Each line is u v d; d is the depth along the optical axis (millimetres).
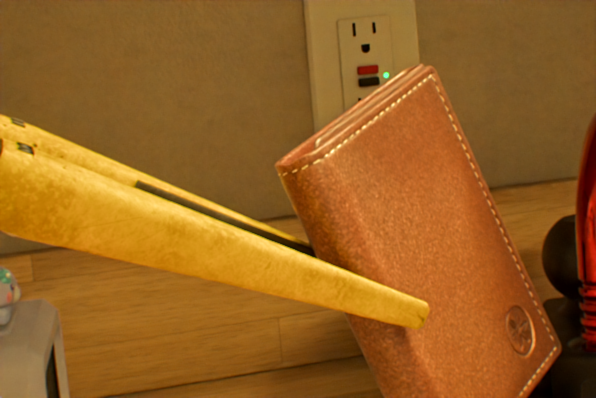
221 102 837
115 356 818
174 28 824
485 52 884
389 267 414
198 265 375
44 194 348
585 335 658
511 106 893
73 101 811
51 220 350
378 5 854
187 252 373
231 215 430
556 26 897
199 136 835
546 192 889
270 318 843
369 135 423
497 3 883
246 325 839
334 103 852
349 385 804
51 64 805
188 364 831
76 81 810
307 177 403
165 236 368
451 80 879
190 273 376
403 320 406
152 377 826
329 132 420
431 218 437
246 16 836
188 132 833
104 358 816
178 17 824
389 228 419
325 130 433
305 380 822
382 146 427
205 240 374
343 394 788
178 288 825
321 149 404
